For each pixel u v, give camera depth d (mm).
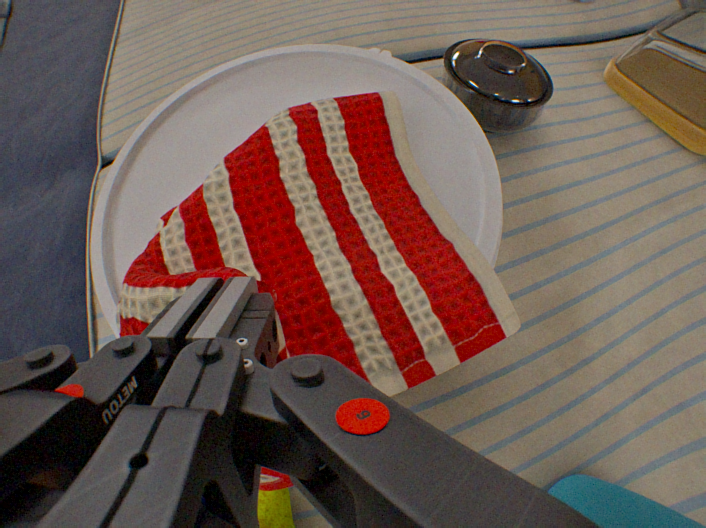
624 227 329
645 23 505
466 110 195
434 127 198
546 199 341
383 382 130
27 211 368
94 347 294
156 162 200
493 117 316
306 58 230
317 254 151
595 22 496
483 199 173
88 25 547
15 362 52
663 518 146
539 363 279
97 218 179
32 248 337
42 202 374
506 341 288
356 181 173
